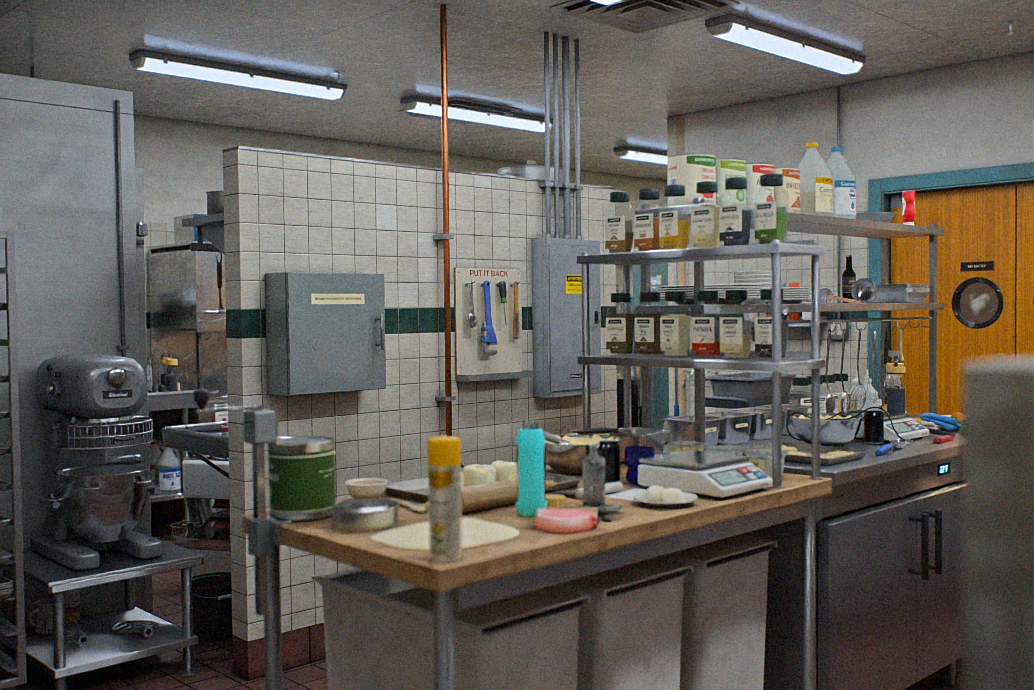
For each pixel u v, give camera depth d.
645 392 3.475
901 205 5.937
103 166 4.363
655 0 4.315
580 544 2.222
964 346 5.699
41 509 4.212
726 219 2.951
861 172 6.054
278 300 3.854
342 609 2.535
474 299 4.632
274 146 7.476
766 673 3.149
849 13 4.622
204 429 4.551
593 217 5.183
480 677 2.184
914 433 3.610
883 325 4.160
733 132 6.691
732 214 2.936
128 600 4.370
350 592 2.490
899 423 3.642
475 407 4.663
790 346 6.434
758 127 6.554
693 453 2.877
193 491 5.199
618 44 5.117
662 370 7.269
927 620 3.422
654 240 3.180
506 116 6.808
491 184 4.709
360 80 5.847
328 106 6.575
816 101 6.252
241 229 3.853
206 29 4.762
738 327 2.935
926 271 5.842
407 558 2.044
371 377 4.067
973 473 0.862
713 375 6.259
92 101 4.328
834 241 6.193
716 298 3.039
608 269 5.267
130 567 3.794
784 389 6.238
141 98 6.266
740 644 2.827
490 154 8.676
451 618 2.017
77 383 3.772
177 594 5.115
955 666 3.776
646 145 8.294
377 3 4.391
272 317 3.889
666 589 2.590
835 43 5.147
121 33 4.813
